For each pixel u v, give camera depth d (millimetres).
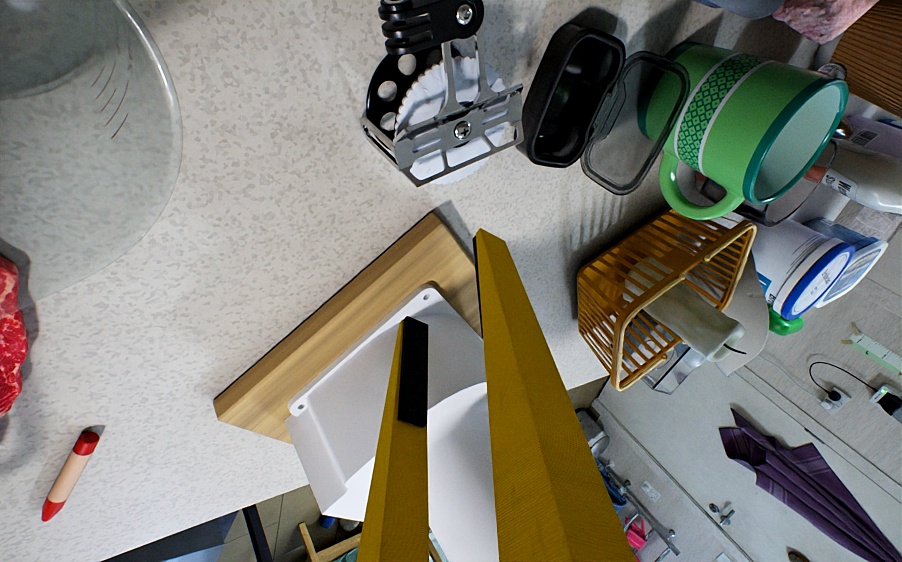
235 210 256
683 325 469
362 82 254
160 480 337
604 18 318
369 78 255
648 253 454
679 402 2896
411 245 321
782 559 2530
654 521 3114
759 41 429
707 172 359
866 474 2195
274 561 2278
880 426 2146
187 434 327
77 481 300
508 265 111
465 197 342
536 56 306
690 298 472
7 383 234
